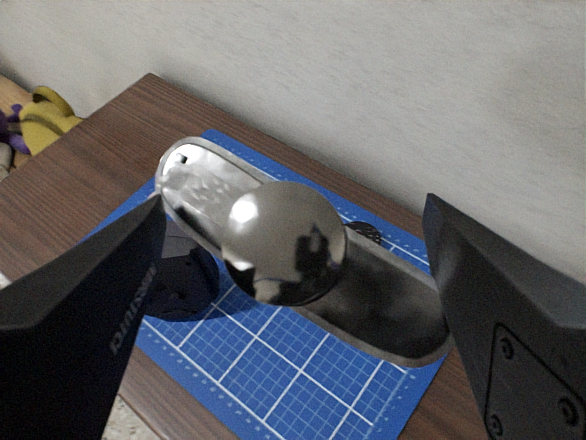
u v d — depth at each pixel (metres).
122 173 0.545
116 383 0.104
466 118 0.369
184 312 0.408
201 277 0.372
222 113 0.588
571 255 0.397
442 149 0.410
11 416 0.071
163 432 0.375
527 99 0.324
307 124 0.519
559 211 0.373
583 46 0.276
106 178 0.542
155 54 0.641
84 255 0.094
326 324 0.121
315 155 0.553
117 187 0.533
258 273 0.105
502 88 0.330
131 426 1.149
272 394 0.382
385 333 0.118
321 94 0.467
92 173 0.549
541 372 0.079
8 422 0.070
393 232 0.460
